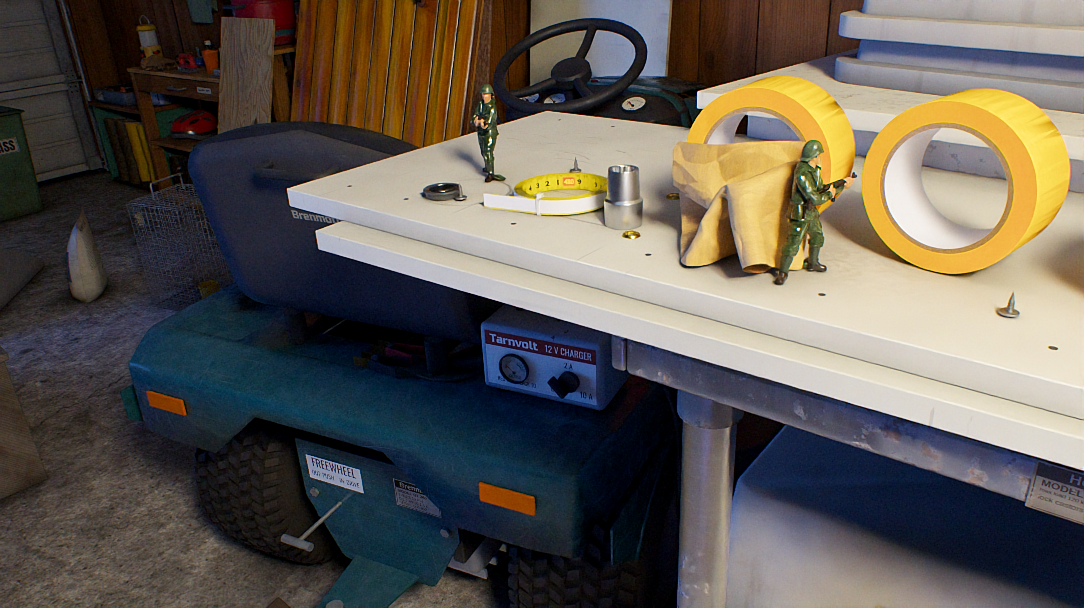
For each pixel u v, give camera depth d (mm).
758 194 519
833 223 626
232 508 1604
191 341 1400
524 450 1096
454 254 652
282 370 1302
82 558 1847
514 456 1093
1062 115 686
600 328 555
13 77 4617
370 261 687
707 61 2625
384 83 2866
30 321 3054
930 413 433
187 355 1377
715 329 512
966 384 434
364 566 1469
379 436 1180
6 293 3220
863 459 748
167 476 2120
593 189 725
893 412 446
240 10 3471
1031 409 415
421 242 681
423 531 1386
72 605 1714
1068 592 592
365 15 2885
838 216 640
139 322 3003
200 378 1332
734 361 498
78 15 4832
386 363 1281
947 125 496
